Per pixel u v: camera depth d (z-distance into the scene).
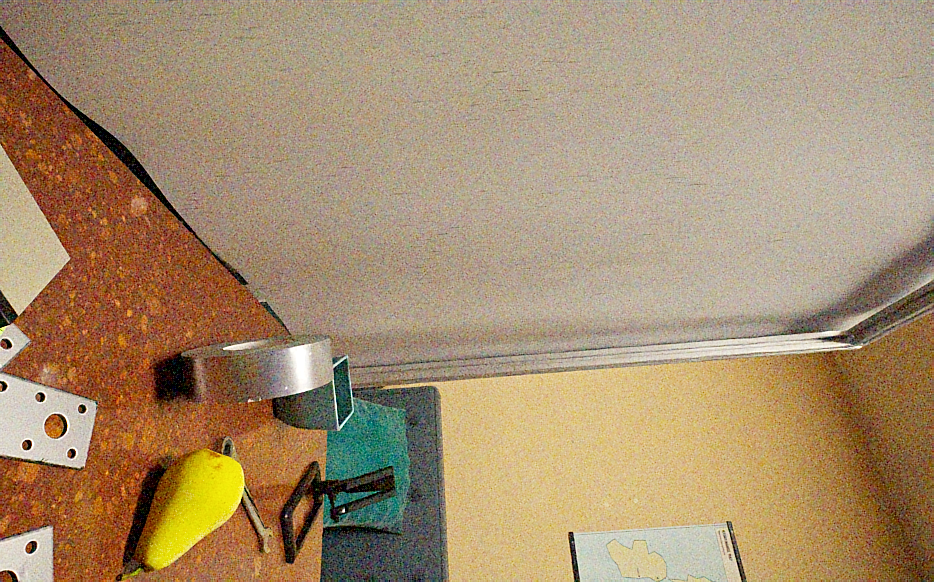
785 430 2.026
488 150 0.451
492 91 0.388
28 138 0.328
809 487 1.934
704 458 1.995
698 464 1.986
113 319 0.393
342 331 0.777
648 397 2.106
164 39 0.328
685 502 1.931
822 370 2.122
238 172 0.456
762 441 2.012
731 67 0.380
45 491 0.320
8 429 0.249
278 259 0.587
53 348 0.335
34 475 0.313
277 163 0.450
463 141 0.440
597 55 0.361
